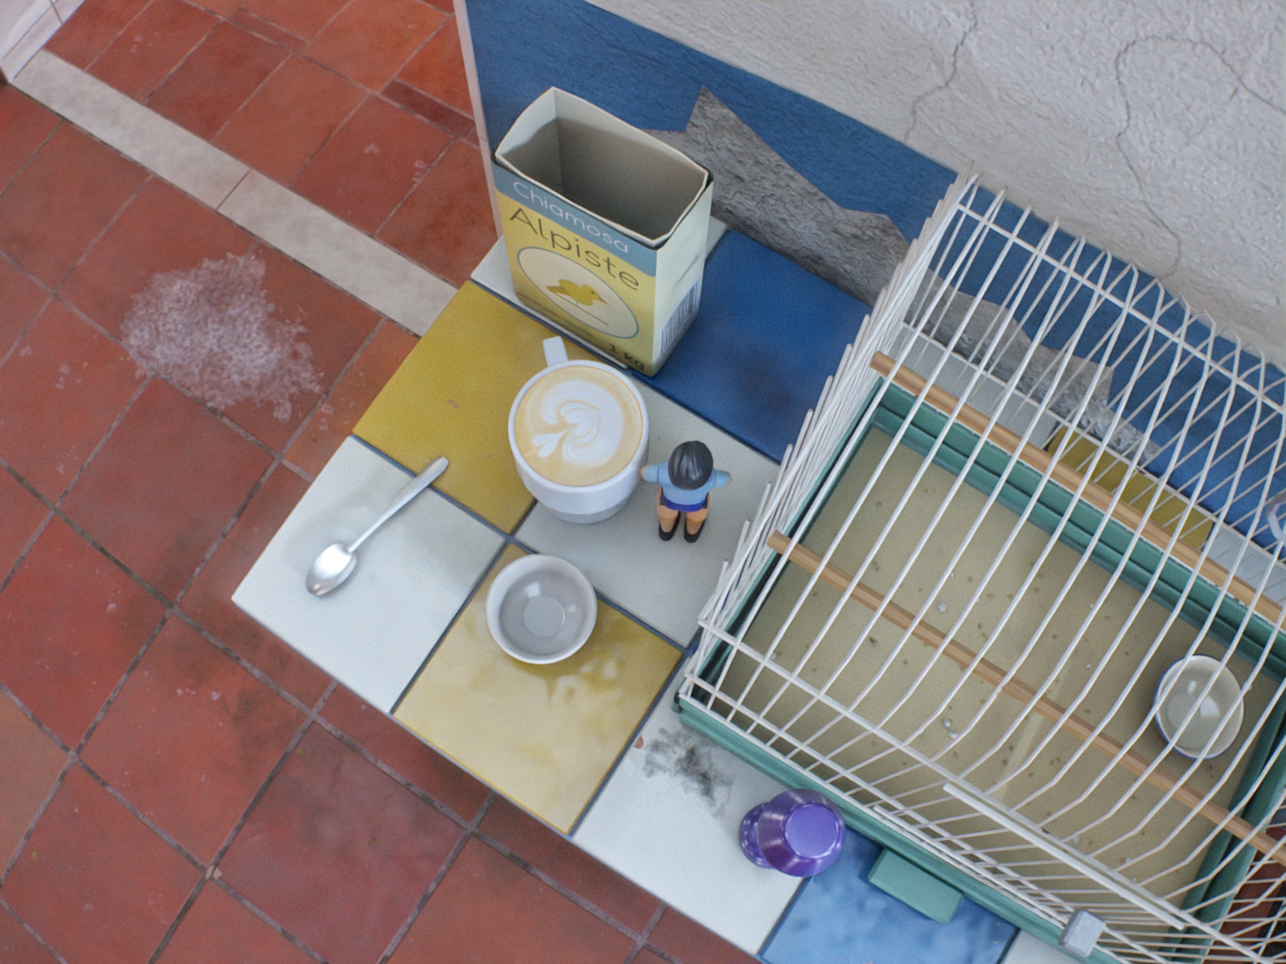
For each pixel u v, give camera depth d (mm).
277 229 1627
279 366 1558
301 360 1561
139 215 1634
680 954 1329
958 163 655
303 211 1638
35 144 1681
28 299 1587
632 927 1338
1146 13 476
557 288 756
